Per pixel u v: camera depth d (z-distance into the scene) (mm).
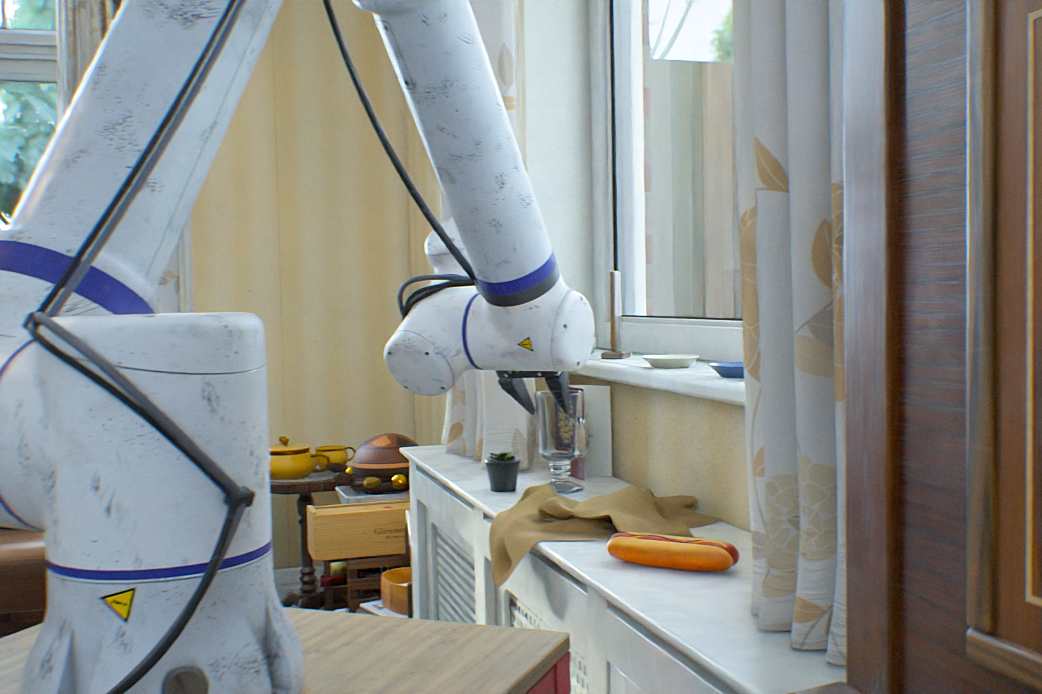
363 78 3400
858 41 504
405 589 2367
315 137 3368
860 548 517
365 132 3409
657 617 1040
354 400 3437
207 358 771
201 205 3284
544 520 1468
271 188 3338
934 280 467
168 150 983
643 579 1178
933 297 468
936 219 464
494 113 1219
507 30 1874
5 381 810
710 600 1093
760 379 1032
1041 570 412
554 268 1343
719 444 1477
